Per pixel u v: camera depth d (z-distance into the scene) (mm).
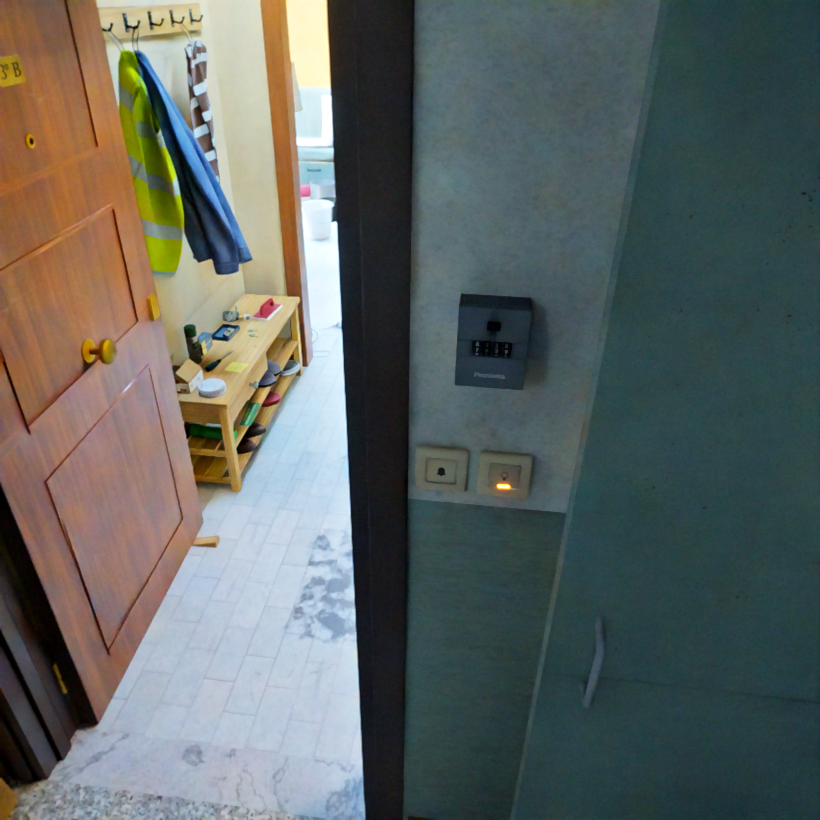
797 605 820
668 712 961
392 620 1257
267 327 3139
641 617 865
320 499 2783
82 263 1699
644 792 1076
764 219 584
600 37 723
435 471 1058
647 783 1061
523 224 841
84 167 1683
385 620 1259
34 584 1610
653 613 858
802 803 1038
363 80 764
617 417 710
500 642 1270
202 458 2888
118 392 1918
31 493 1548
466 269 882
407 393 983
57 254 1593
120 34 2184
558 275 871
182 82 2672
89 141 1698
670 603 845
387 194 830
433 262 883
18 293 1461
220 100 3045
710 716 954
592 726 1000
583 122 770
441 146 803
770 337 641
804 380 660
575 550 817
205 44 2851
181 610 2281
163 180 2310
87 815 1717
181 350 2850
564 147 787
